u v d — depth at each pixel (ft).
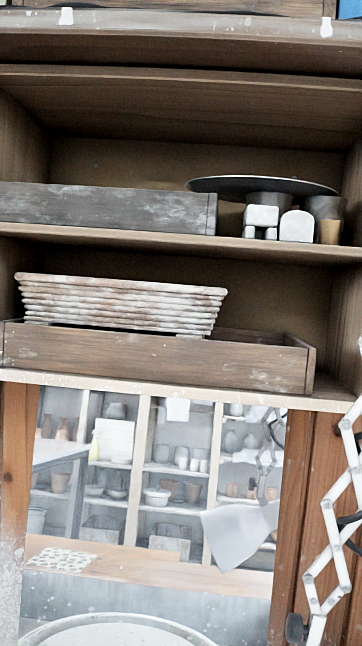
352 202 1.819
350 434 1.174
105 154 2.071
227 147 2.030
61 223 1.494
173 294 1.587
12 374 1.518
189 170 2.050
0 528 2.284
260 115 1.648
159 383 1.508
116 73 1.422
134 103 1.628
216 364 1.512
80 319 1.637
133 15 1.243
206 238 1.452
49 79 1.470
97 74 1.427
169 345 1.518
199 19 1.231
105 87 1.507
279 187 1.570
